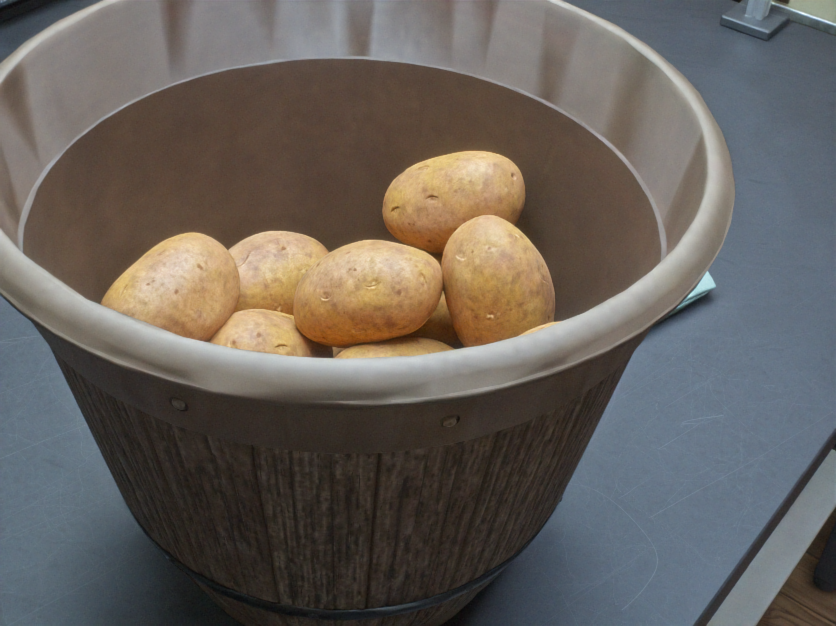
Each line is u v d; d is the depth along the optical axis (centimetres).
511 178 73.2
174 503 59.7
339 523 56.6
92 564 76.8
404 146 79.8
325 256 72.3
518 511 61.9
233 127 77.2
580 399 56.2
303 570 60.4
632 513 82.1
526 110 74.9
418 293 69.1
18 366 90.3
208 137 76.6
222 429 51.1
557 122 73.5
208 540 60.8
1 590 75.0
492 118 76.5
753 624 143.7
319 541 58.0
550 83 73.4
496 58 75.0
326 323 70.8
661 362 93.8
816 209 110.7
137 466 58.9
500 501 59.5
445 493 56.0
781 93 126.7
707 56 132.2
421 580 62.6
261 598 64.1
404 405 47.1
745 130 120.7
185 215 77.6
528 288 69.3
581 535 80.4
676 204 63.0
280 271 76.5
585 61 70.9
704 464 85.8
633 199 68.3
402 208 74.8
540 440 56.6
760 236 107.1
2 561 76.7
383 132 79.5
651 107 66.8
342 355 70.9
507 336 70.4
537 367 47.9
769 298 100.5
